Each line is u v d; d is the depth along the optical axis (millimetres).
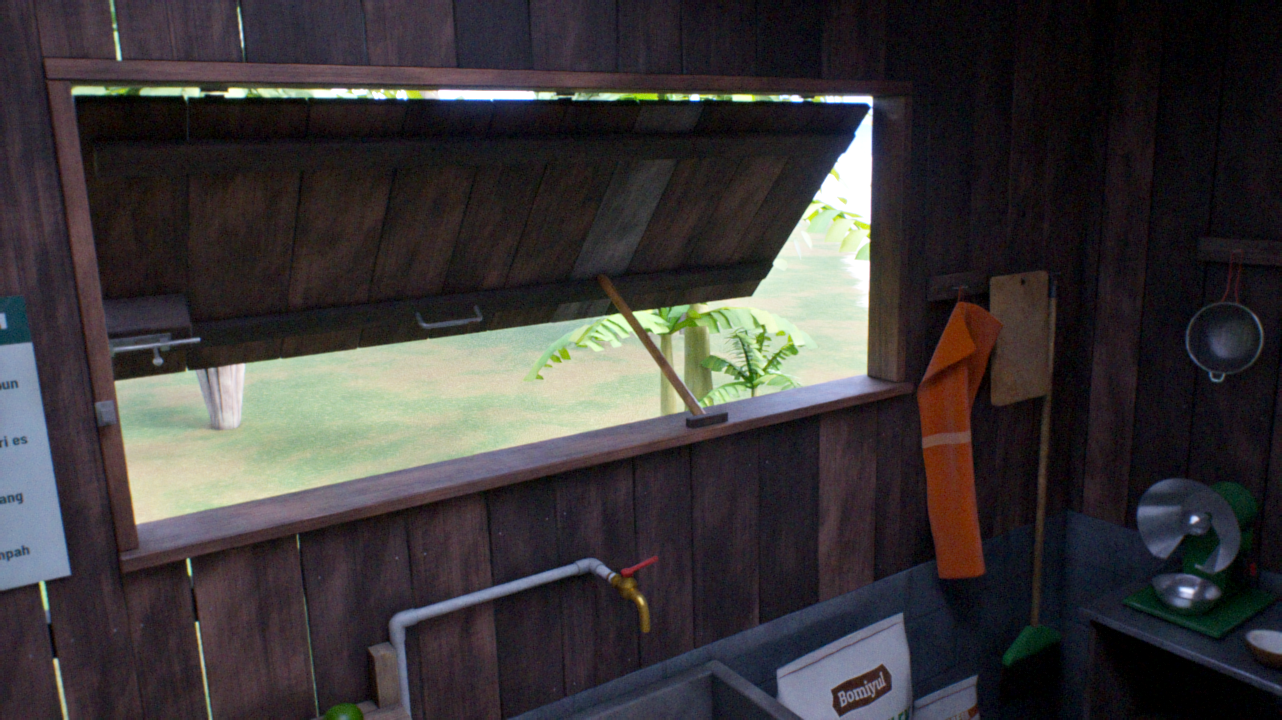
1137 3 2463
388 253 1924
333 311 1971
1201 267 2419
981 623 2686
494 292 2168
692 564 2062
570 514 1861
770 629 2219
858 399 2218
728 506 2087
